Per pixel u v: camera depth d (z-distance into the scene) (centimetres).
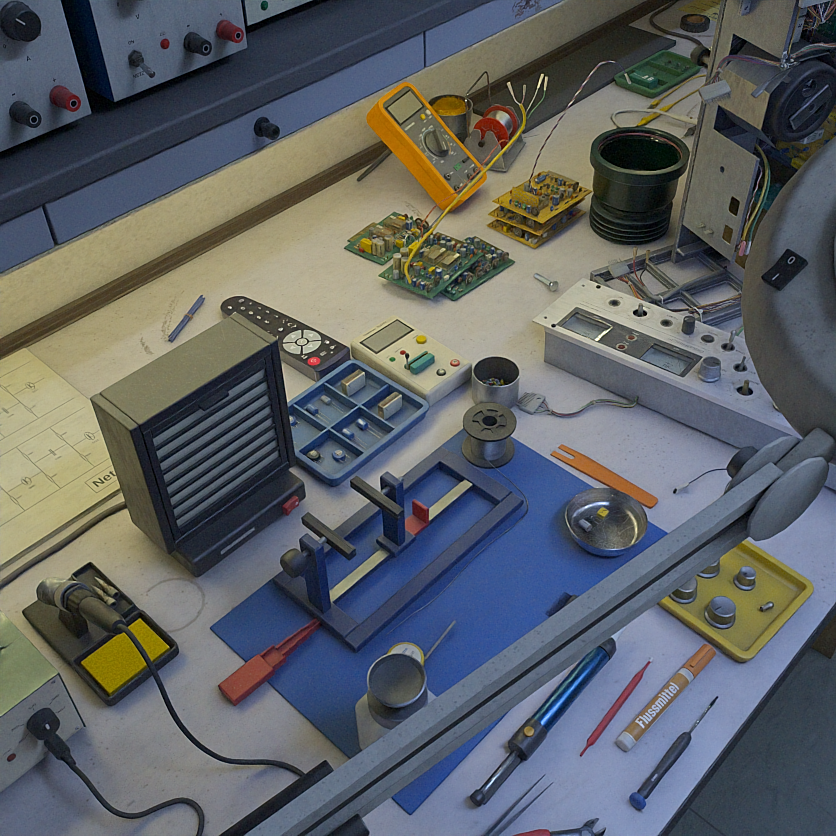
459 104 158.9
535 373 121.3
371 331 123.4
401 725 35.6
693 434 113.2
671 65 181.4
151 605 97.3
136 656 91.6
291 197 149.4
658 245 140.7
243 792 83.5
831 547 101.2
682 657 92.1
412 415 113.4
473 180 135.9
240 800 83.0
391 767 36.1
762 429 105.9
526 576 98.7
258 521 101.5
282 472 104.8
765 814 162.3
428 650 92.7
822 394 40.1
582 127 166.1
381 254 138.7
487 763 84.9
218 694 90.1
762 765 168.3
